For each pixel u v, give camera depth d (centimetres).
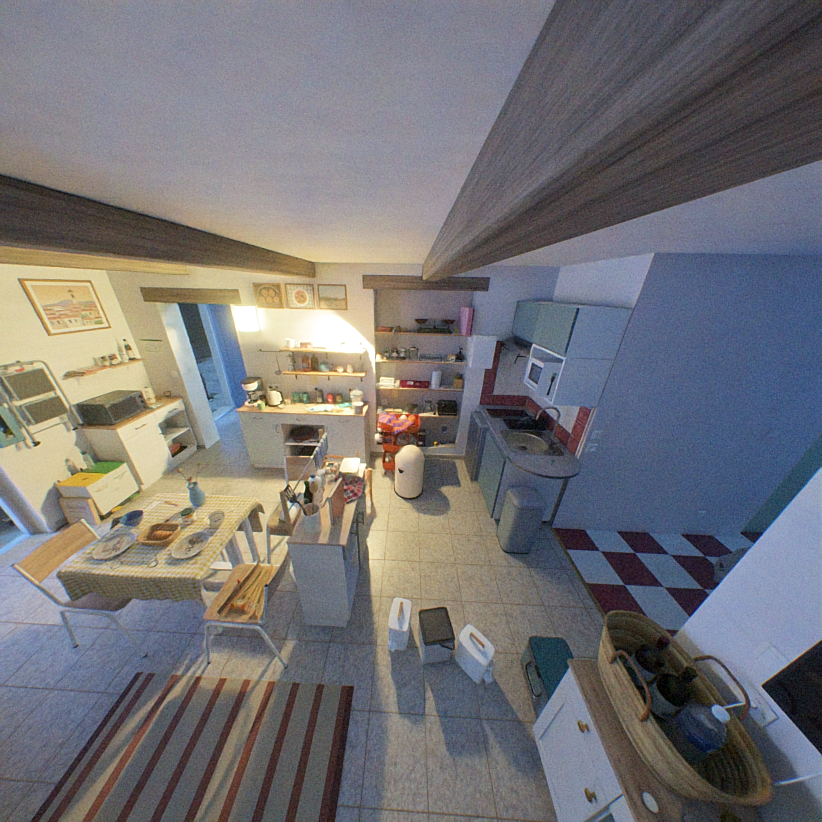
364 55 32.1
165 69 34.8
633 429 234.8
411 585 230.7
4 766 140.6
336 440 346.3
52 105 42.4
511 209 34.1
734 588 92.3
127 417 306.4
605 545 271.1
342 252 212.0
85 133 50.2
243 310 312.8
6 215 71.1
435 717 159.8
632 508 273.4
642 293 188.7
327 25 28.5
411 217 104.1
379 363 363.7
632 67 15.5
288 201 87.7
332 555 166.5
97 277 303.4
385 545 266.2
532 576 240.1
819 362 203.9
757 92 12.6
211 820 127.3
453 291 321.4
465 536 277.7
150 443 331.7
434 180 68.3
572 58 21.6
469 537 276.7
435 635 174.2
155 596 163.4
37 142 53.8
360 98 39.3
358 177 67.5
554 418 290.7
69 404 272.6
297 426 389.4
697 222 102.4
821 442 240.7
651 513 275.2
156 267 268.2
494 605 217.3
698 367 209.3
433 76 35.0
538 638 173.1
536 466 238.5
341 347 325.0
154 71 35.2
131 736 150.4
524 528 245.1
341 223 116.2
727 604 94.1
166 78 36.3
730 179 22.0
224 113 43.5
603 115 17.8
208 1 26.3
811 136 15.9
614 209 30.5
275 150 55.0
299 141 51.4
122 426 297.1
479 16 27.2
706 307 190.9
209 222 119.7
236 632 196.9
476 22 27.8
